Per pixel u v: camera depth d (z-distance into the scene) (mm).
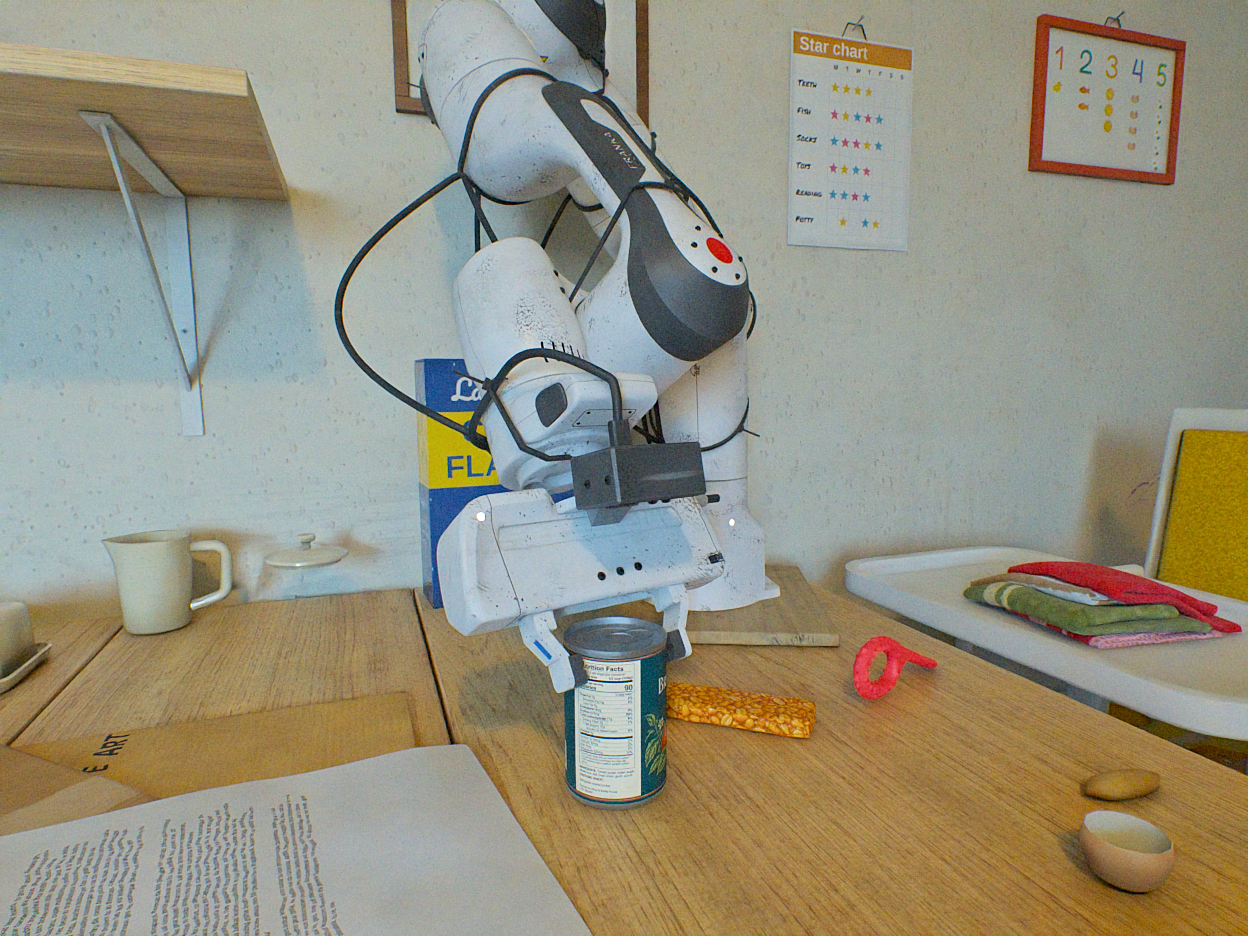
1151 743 539
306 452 935
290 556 824
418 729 569
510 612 428
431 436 846
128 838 414
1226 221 1420
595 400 446
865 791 479
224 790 463
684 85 1042
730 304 513
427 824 432
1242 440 960
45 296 829
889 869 402
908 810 457
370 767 496
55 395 842
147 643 765
